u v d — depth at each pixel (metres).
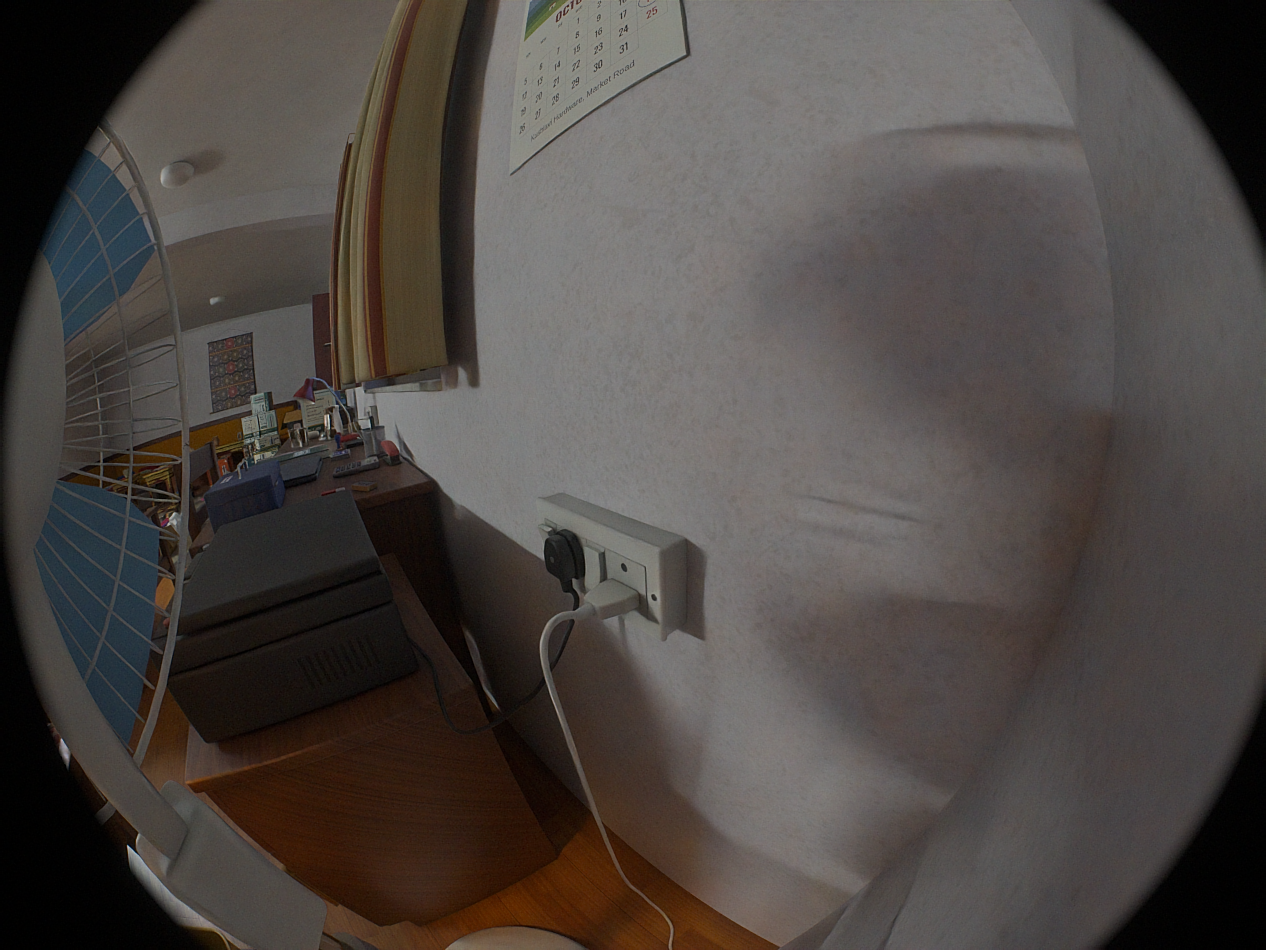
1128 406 0.078
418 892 0.356
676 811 0.446
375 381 1.814
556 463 0.429
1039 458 0.131
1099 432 0.104
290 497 0.739
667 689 0.381
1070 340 0.107
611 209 0.289
